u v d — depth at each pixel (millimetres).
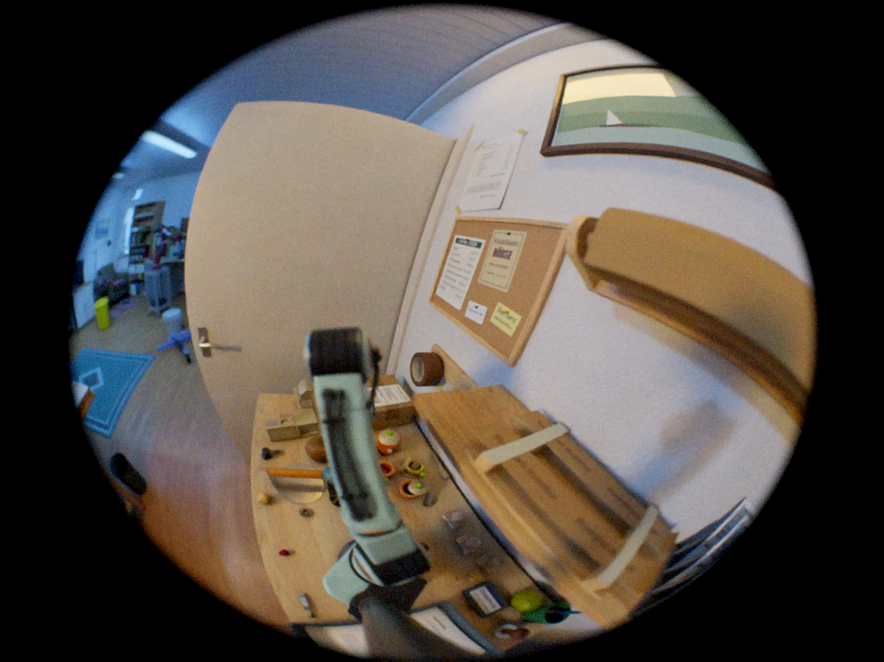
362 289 838
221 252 497
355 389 198
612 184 250
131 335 1040
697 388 164
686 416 170
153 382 913
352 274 789
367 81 562
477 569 294
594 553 103
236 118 224
